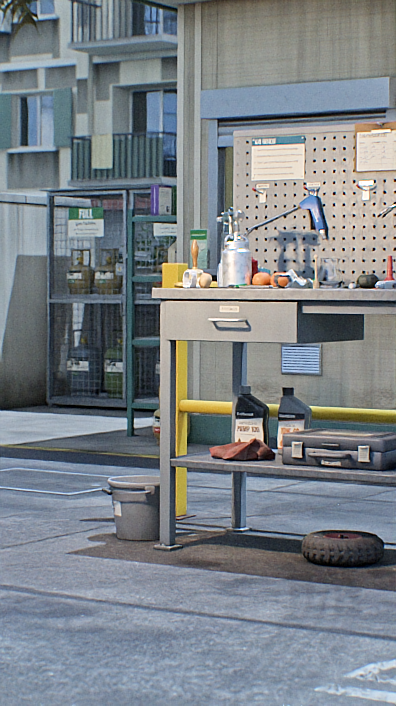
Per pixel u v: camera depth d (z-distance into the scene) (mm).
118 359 11112
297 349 8425
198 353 8760
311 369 8381
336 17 8251
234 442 5286
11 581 4705
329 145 5465
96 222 11045
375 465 4950
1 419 10287
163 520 5279
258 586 4644
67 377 11363
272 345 8516
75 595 4497
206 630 4050
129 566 4963
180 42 8756
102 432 9417
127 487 5424
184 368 5980
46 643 3896
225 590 4581
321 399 8370
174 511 5291
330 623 4141
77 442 8817
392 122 5329
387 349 8159
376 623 4143
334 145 5455
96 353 11315
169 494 5265
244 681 3531
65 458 8025
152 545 5364
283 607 4343
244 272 5255
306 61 8352
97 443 8766
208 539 5496
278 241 5583
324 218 5485
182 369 5969
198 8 8687
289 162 5547
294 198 5544
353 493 6709
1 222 11060
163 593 4532
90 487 6851
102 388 11075
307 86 8161
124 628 4069
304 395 8423
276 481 7125
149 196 11112
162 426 5269
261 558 5119
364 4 8164
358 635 4000
